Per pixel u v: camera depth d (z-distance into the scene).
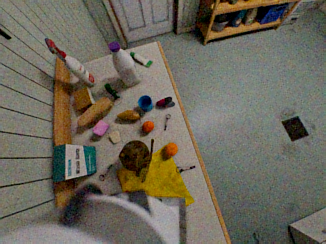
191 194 0.471
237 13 1.569
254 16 1.604
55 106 0.519
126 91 0.622
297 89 1.533
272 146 1.346
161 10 1.584
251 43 1.794
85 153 0.470
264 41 1.796
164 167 0.505
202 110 1.518
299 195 1.182
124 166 0.508
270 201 1.188
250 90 1.563
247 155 1.335
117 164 0.519
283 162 1.289
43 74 0.509
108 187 0.494
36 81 0.466
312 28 1.848
